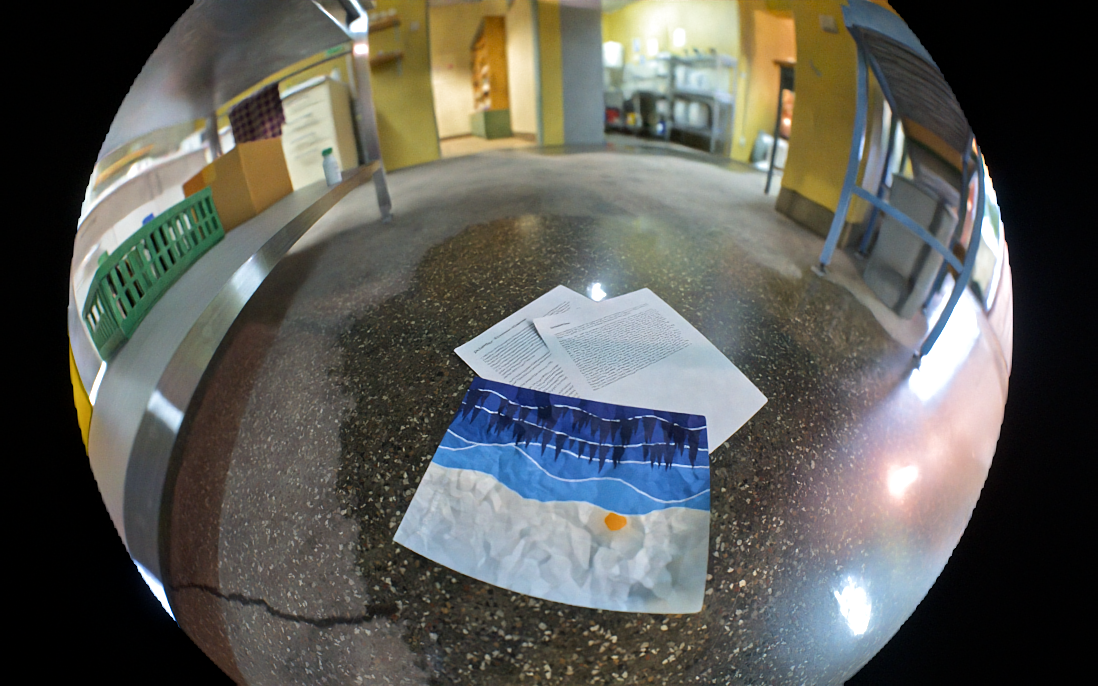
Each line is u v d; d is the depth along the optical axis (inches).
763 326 15.52
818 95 19.72
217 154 16.51
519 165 57.37
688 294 18.39
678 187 43.18
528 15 67.51
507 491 9.40
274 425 10.64
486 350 15.07
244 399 11.63
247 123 17.99
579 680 3.68
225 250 9.38
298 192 21.54
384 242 27.94
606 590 6.30
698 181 49.71
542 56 69.93
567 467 10.09
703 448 9.92
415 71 61.68
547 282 19.85
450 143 149.71
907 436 6.30
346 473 9.40
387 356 14.88
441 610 5.68
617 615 5.53
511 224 28.57
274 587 4.31
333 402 12.27
